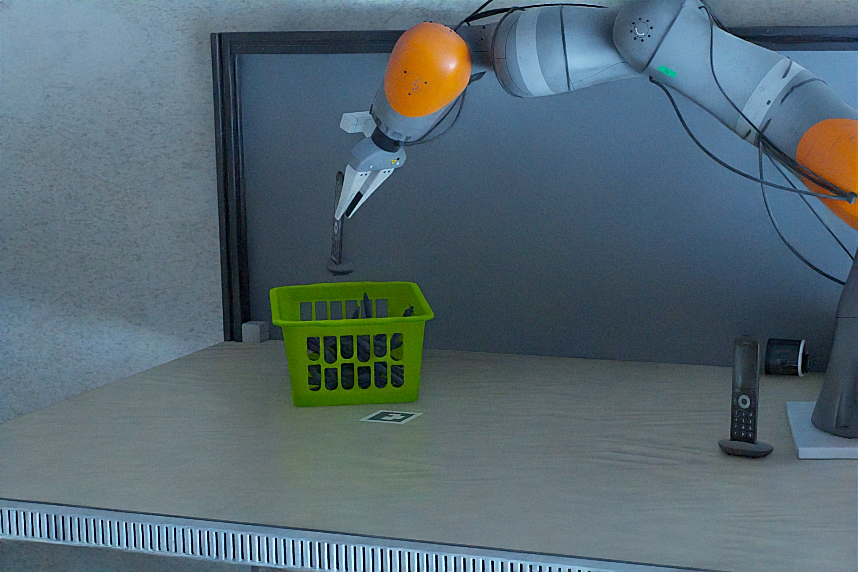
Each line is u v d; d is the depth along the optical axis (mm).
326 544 2567
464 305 3724
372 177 3383
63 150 4081
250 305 3910
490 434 3088
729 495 2709
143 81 3980
